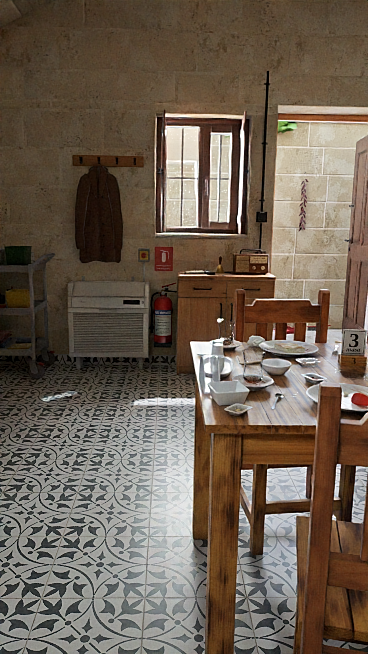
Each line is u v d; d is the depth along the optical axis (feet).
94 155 13.264
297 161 18.540
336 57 13.023
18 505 7.164
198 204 14.315
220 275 12.990
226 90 13.107
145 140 13.291
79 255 13.567
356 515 7.055
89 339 13.573
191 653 4.743
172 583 5.662
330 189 18.754
